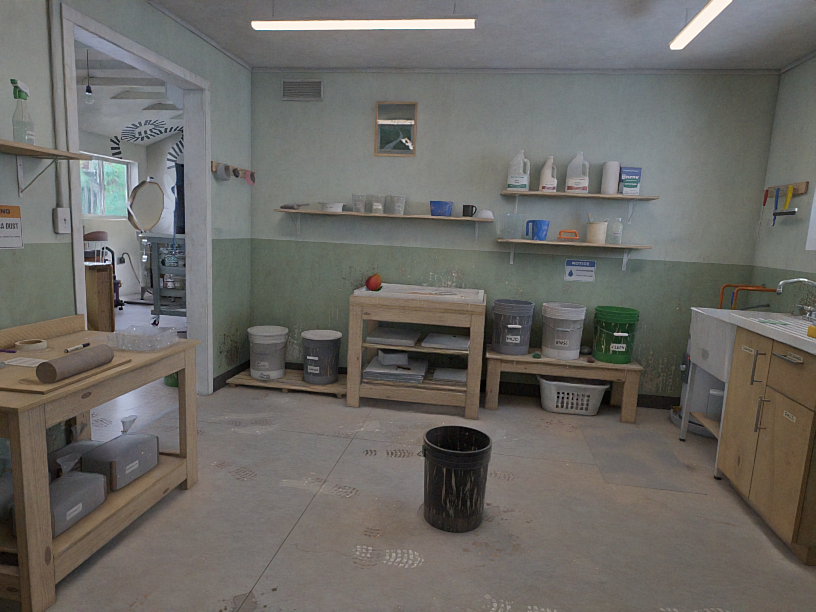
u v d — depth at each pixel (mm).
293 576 1879
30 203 2210
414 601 1783
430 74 3868
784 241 3332
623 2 2627
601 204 3813
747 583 1963
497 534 2202
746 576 2004
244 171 4037
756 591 1920
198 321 3677
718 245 3731
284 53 3679
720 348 2811
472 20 2578
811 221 3082
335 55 3668
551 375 3971
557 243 3689
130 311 6868
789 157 3344
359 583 1859
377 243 4111
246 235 4187
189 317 3684
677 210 3740
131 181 8330
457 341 3755
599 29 2982
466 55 3534
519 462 2906
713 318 2901
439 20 2602
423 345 3654
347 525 2214
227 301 3956
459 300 3456
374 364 3856
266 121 4109
